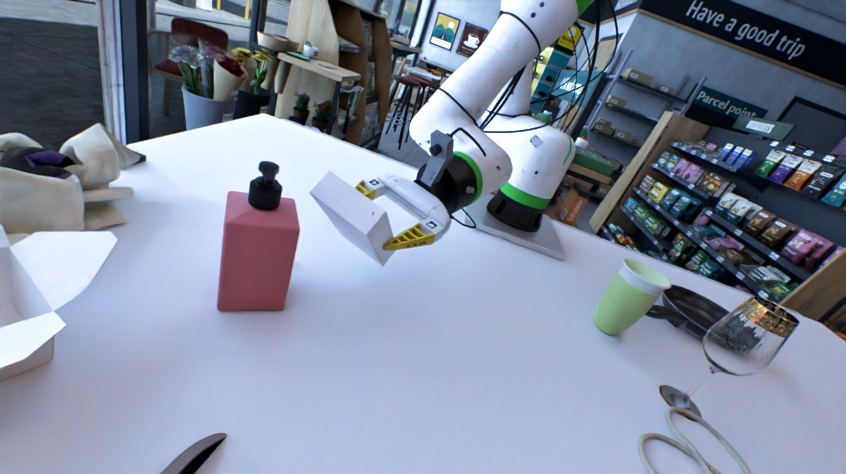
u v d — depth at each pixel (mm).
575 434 449
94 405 308
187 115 1623
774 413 629
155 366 353
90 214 496
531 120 939
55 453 272
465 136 685
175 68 2568
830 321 1792
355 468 332
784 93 4612
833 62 4386
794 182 2152
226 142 859
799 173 2141
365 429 367
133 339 369
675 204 2956
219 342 398
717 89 4716
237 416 338
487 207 999
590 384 538
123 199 555
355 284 561
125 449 289
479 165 634
